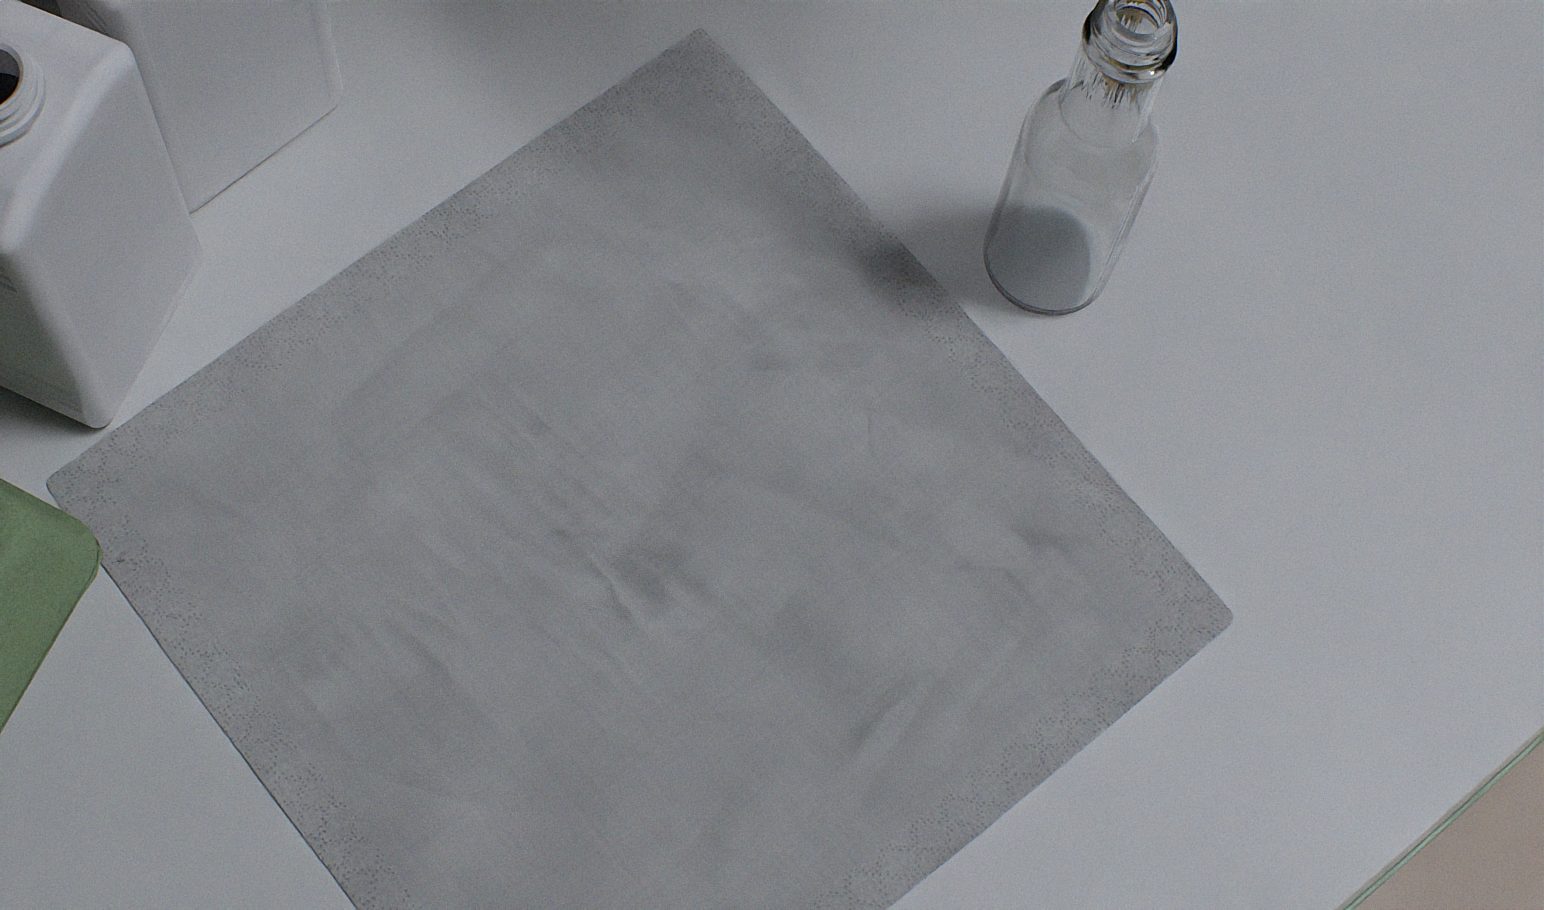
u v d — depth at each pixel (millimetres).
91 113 670
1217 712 769
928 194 834
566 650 771
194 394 799
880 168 837
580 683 767
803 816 753
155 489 787
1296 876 749
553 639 772
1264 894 747
